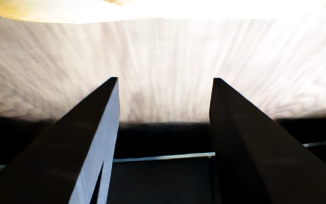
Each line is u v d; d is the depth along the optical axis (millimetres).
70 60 358
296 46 361
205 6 144
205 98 560
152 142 960
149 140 963
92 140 68
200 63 398
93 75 411
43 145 66
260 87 517
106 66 385
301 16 291
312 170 62
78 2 137
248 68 426
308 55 390
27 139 837
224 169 83
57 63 363
